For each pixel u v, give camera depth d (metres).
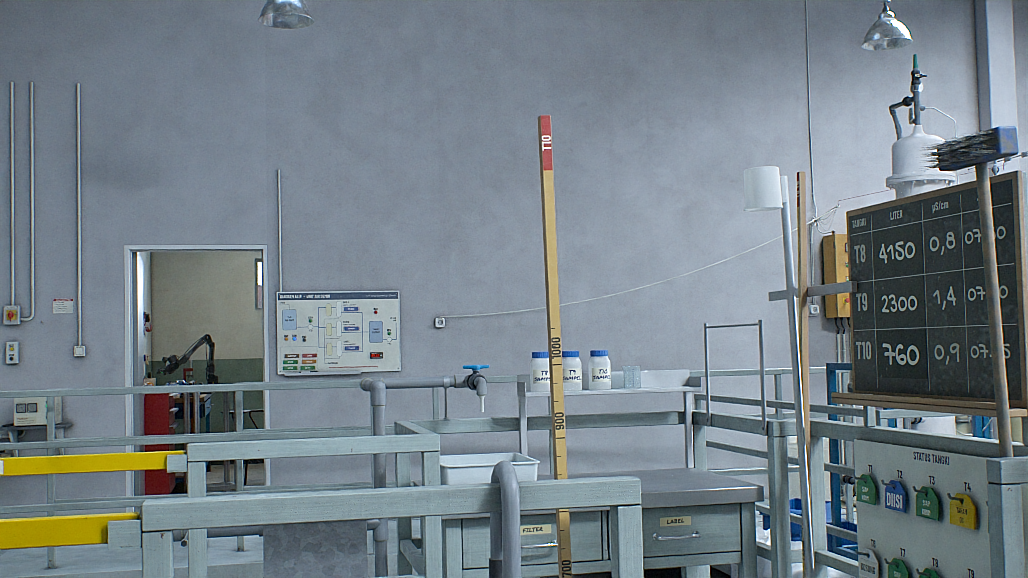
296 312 8.358
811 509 2.938
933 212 2.363
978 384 2.223
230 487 9.743
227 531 2.803
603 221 8.925
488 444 8.639
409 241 8.587
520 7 8.867
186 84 8.292
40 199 8.036
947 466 2.326
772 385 9.162
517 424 3.342
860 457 2.663
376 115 8.581
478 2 8.796
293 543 1.663
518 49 8.846
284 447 2.658
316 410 8.375
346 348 8.417
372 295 8.484
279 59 8.446
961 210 2.269
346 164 8.514
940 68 9.637
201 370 12.988
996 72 9.557
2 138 8.003
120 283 8.124
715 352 9.071
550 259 1.820
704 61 9.176
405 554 3.129
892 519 2.531
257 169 8.371
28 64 8.065
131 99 8.204
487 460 3.230
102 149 8.144
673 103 9.101
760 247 9.200
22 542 1.559
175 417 10.535
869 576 2.599
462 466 2.940
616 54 9.018
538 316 8.773
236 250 8.386
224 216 8.303
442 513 1.675
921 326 2.411
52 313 8.016
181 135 8.266
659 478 3.184
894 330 2.514
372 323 8.474
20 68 8.052
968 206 2.247
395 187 8.585
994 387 1.993
